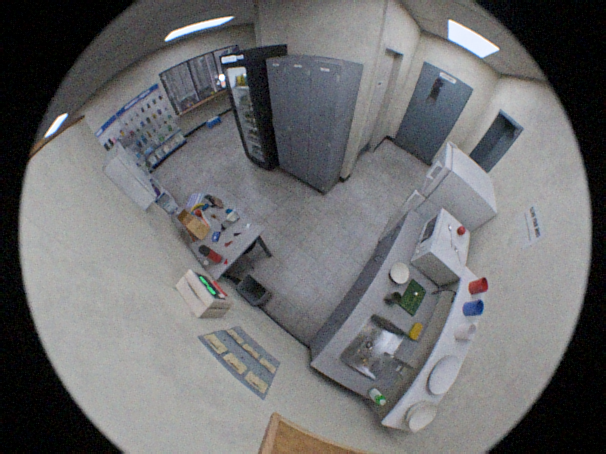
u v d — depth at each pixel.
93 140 0.361
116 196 0.514
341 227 2.250
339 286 1.906
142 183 0.732
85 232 0.197
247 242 1.349
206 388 0.247
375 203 2.440
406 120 2.588
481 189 0.783
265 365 0.567
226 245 1.328
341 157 2.095
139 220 0.675
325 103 1.242
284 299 1.835
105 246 0.278
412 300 0.985
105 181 0.437
